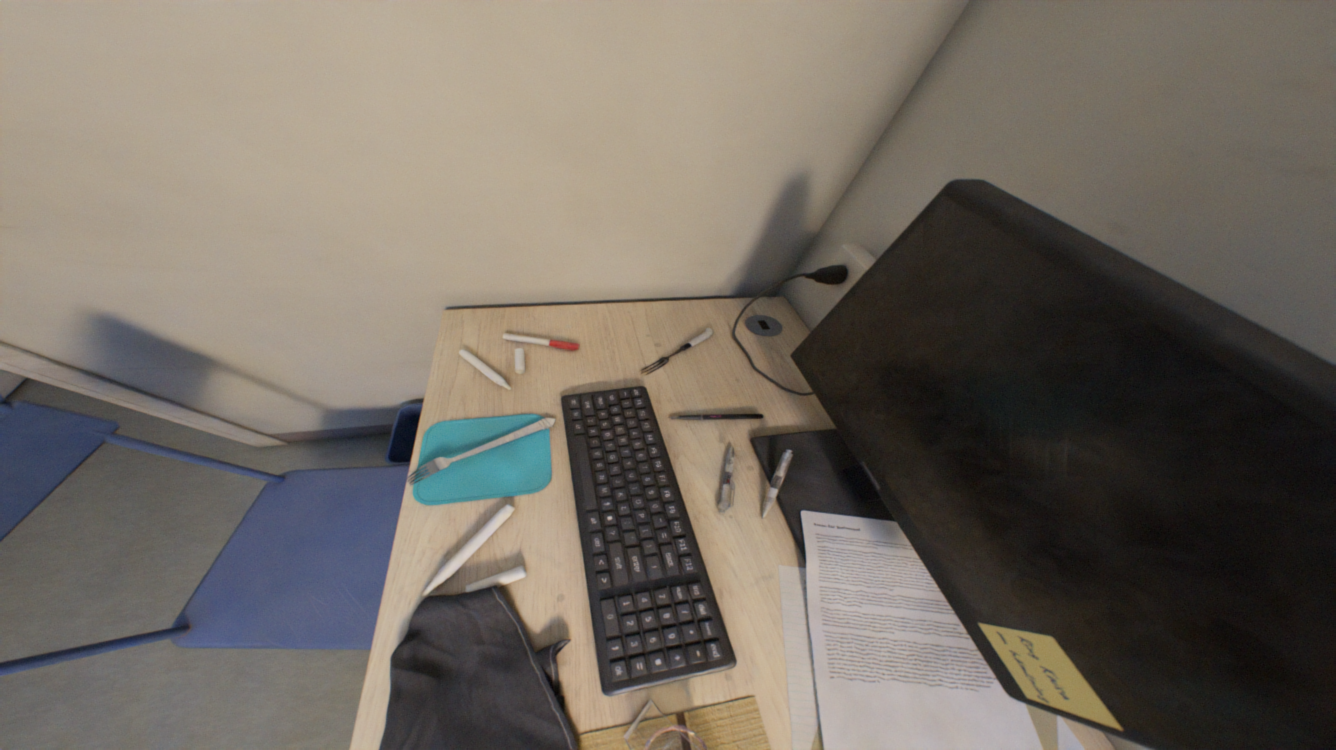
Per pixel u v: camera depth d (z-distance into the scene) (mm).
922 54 417
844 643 379
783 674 360
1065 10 311
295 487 695
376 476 720
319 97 379
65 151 392
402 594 381
